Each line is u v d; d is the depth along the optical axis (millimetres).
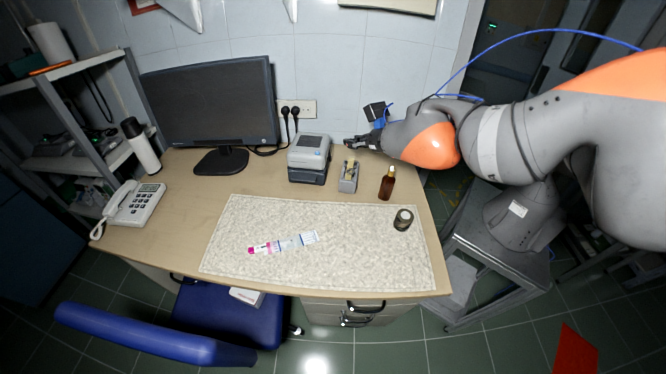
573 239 1005
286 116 807
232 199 677
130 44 612
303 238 581
